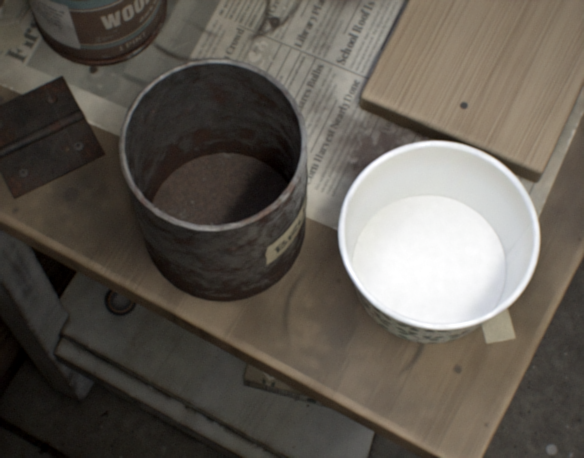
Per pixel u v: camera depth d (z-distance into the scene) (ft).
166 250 2.437
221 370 4.491
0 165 2.746
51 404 5.256
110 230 2.701
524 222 2.505
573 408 5.222
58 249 2.690
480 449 2.533
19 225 2.707
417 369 2.589
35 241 2.714
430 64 2.754
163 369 4.495
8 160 2.749
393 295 2.616
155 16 2.797
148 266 2.672
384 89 2.735
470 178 2.593
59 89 2.806
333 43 2.843
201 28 2.860
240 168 2.731
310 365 2.595
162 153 2.610
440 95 2.728
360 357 2.599
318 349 2.606
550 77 2.739
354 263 2.641
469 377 2.582
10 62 2.837
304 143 2.310
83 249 2.687
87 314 4.568
